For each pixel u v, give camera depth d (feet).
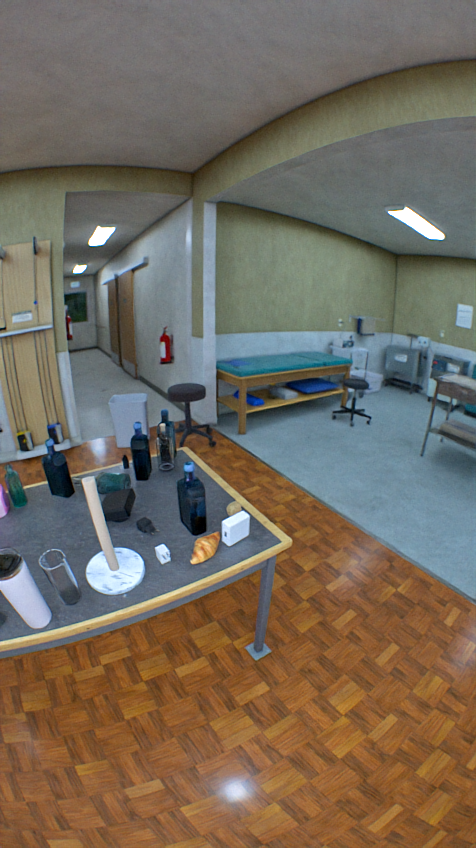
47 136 4.419
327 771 1.964
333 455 9.852
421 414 13.745
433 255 14.447
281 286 12.758
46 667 3.110
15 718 2.099
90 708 2.681
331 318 15.081
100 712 2.661
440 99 2.138
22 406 8.376
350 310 15.699
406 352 16.541
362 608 4.511
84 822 0.914
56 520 2.974
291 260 12.550
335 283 14.444
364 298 16.052
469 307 13.591
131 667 3.463
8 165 5.092
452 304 14.475
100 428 11.666
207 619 4.438
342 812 1.306
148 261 14.063
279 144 5.385
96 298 30.047
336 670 3.464
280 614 4.539
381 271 16.202
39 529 2.799
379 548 5.874
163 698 3.054
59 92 2.807
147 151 6.721
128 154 6.714
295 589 5.039
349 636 4.014
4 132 3.406
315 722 2.706
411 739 2.122
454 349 15.139
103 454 9.667
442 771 1.434
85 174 6.965
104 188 7.539
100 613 1.990
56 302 8.256
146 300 15.224
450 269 13.844
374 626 4.124
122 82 3.119
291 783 1.859
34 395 8.700
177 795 1.664
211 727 2.690
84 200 8.058
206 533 2.981
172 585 2.345
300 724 2.702
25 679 2.786
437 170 4.815
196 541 2.743
